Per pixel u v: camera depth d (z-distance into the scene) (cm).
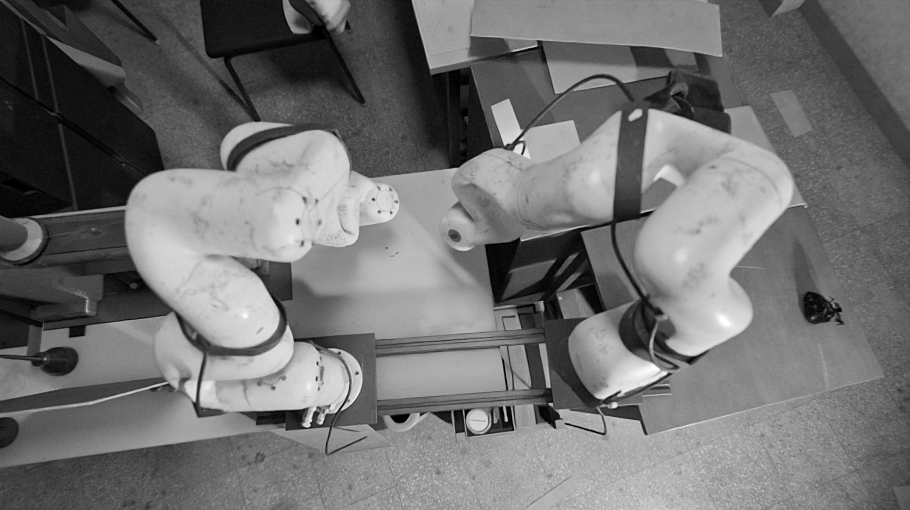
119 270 85.5
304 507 162.3
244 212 44.1
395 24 213.0
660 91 112.2
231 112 201.9
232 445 167.5
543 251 120.7
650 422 96.5
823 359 99.5
